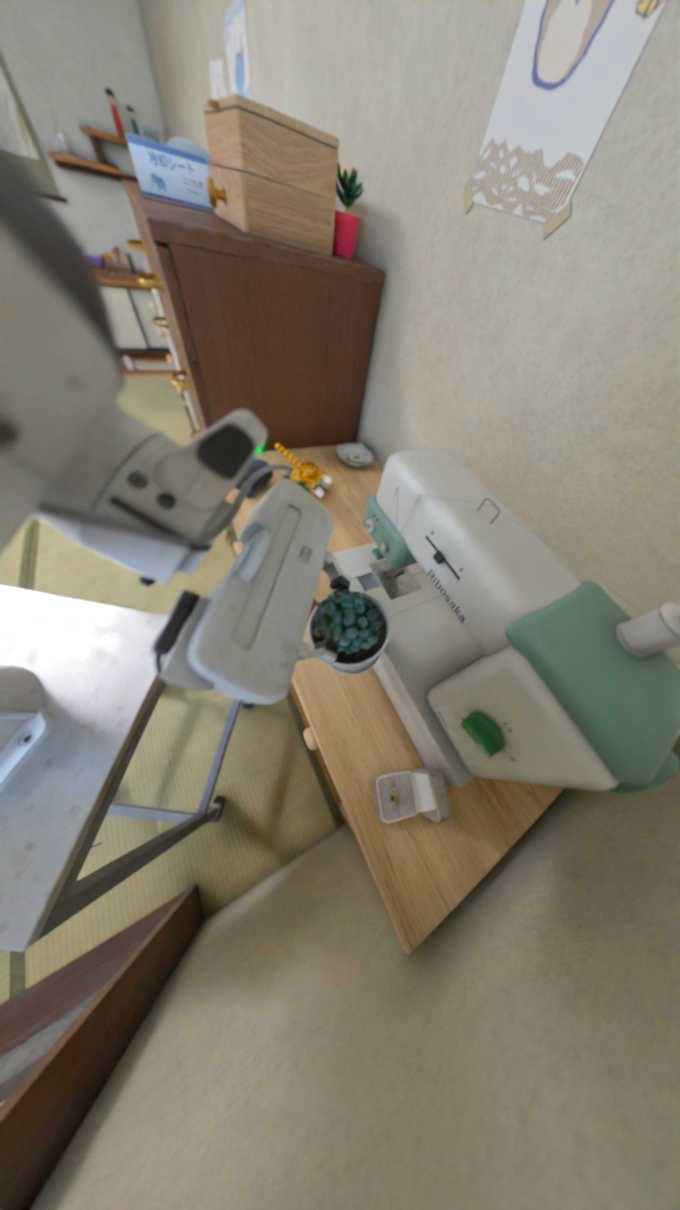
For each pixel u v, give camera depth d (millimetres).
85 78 1370
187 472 138
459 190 358
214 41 769
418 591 428
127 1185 201
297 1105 204
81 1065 298
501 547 228
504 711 214
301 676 403
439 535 250
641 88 207
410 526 285
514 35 256
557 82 244
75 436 84
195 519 145
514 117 281
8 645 336
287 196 402
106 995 362
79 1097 282
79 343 69
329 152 383
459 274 402
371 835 318
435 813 301
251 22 594
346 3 389
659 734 159
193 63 954
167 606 1110
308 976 333
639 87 207
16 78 1284
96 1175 218
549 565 230
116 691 338
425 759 354
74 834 261
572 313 306
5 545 83
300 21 475
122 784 784
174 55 1097
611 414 308
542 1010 187
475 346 422
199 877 716
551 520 413
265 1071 243
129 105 1495
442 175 369
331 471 693
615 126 227
